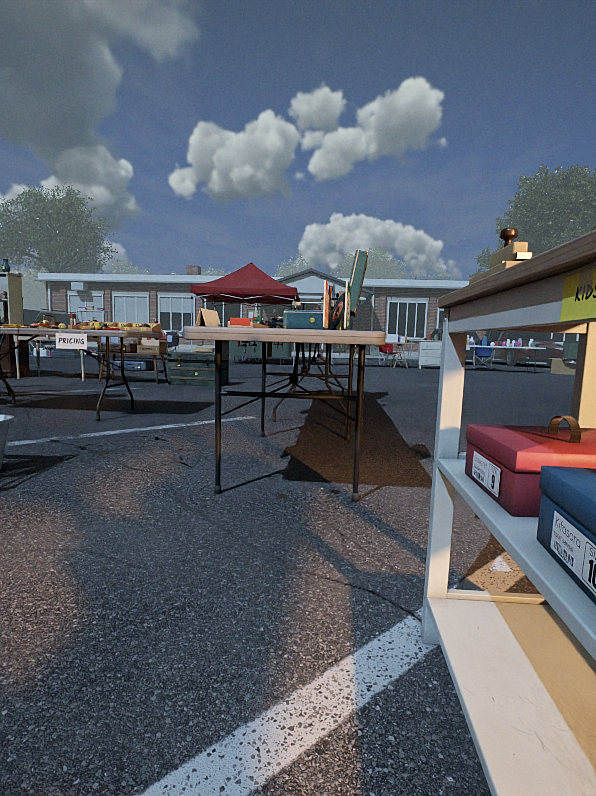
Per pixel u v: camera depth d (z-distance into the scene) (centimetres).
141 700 83.7
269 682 89.3
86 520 165.3
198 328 161.0
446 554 99.0
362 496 201.0
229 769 70.5
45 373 782.7
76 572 128.6
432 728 79.4
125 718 79.5
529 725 66.5
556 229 3124.8
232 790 67.1
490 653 82.4
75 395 508.0
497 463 69.7
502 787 56.8
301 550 147.1
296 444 299.0
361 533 161.7
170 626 105.9
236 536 156.1
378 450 289.0
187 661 94.4
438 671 93.6
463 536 161.4
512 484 64.0
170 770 70.0
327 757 73.2
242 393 192.3
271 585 125.3
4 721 77.6
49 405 430.7
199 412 416.7
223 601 116.9
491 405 530.4
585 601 42.6
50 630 102.7
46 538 149.4
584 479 49.8
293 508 184.1
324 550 147.6
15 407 412.9
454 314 88.4
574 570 45.8
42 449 265.2
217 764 71.3
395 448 295.9
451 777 70.2
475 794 67.4
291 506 186.2
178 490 201.5
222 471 232.7
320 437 323.3
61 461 241.3
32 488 197.5
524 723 66.8
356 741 76.4
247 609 113.7
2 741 73.7
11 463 234.4
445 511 97.8
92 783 67.3
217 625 106.9
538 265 48.2
